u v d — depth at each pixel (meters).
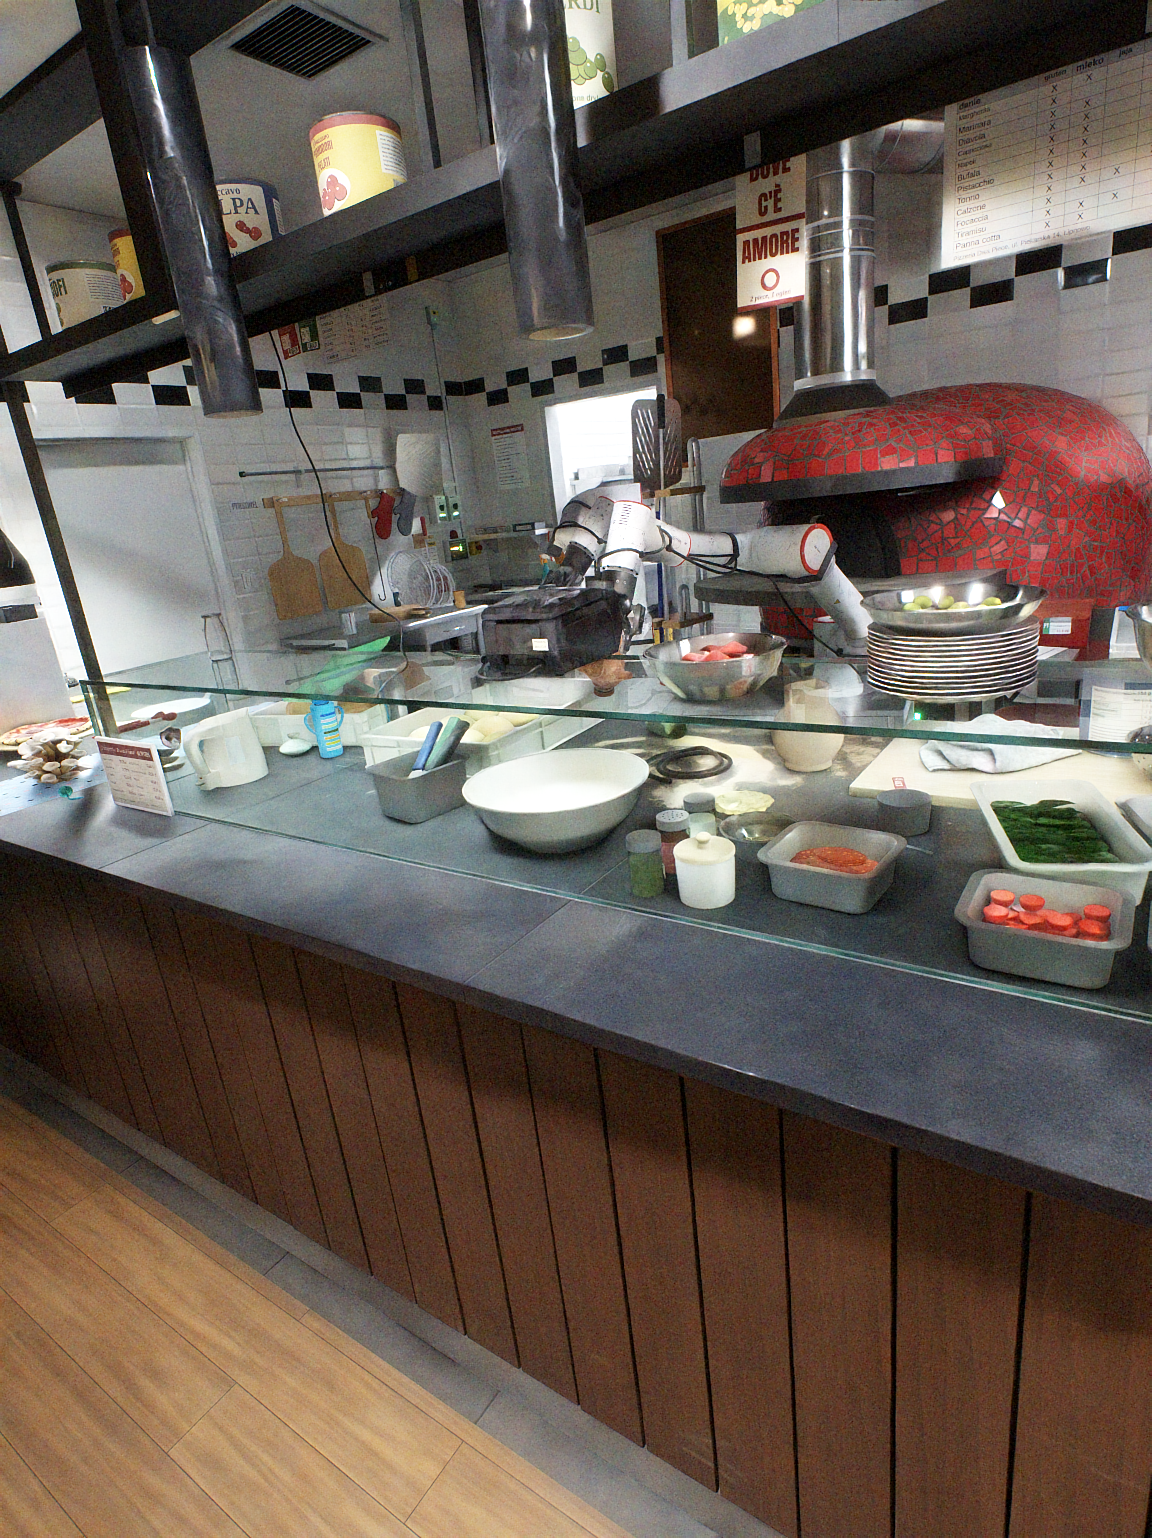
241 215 1.601
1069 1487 0.863
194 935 1.588
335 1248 1.671
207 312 1.394
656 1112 1.030
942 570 3.017
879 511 3.085
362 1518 1.329
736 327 4.880
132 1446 1.475
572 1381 1.334
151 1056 1.901
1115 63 0.962
